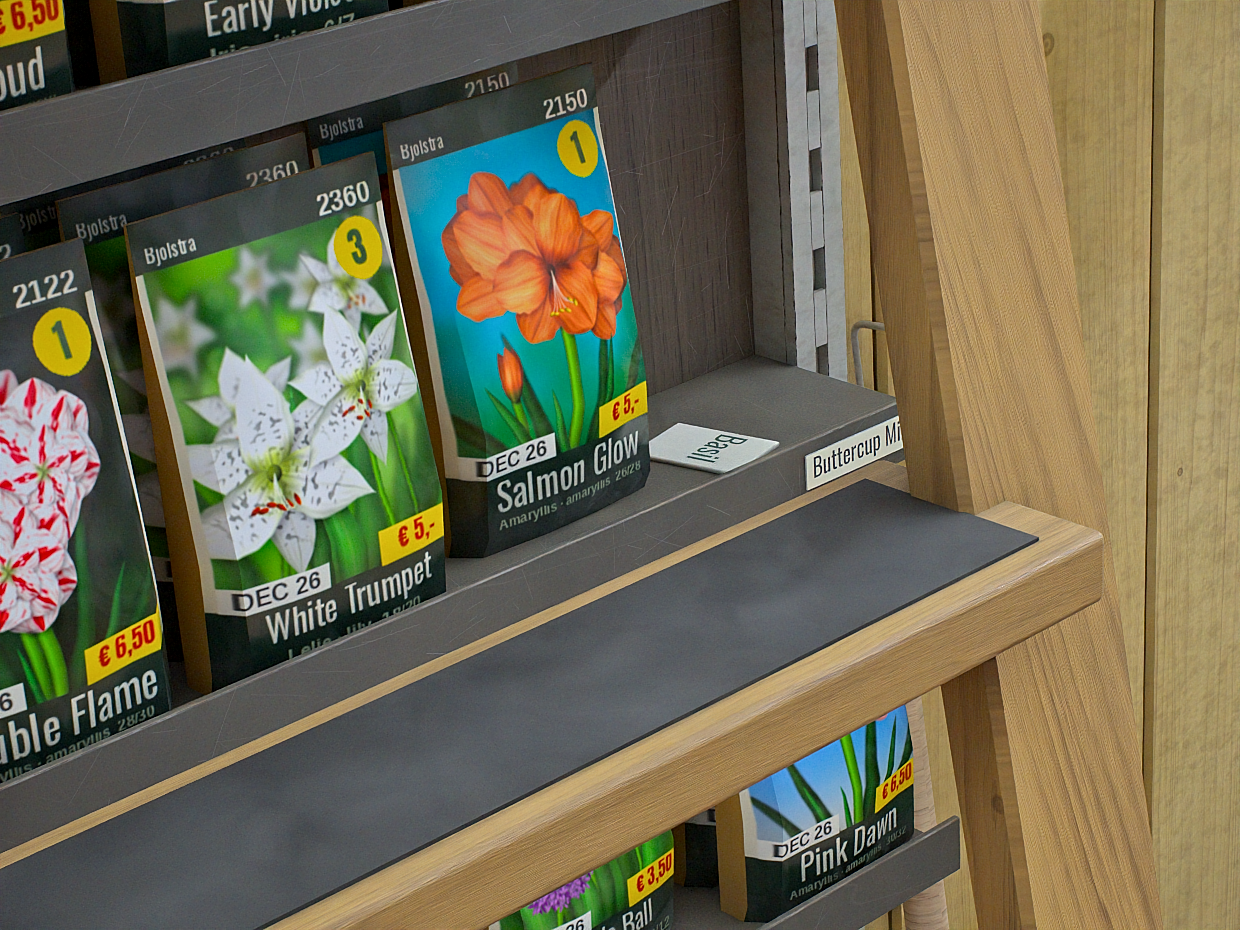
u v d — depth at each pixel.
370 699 0.681
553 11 1.016
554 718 0.663
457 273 1.091
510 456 1.113
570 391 1.127
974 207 0.751
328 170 1.017
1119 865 0.820
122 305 1.014
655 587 0.729
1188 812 1.764
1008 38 0.754
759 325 1.324
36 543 0.940
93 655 0.957
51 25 0.883
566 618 0.715
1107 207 1.540
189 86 0.914
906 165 0.736
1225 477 1.693
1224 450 1.685
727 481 1.148
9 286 0.936
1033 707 0.787
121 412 1.018
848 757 1.277
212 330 0.987
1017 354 0.768
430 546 1.056
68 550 0.947
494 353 1.101
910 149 0.734
